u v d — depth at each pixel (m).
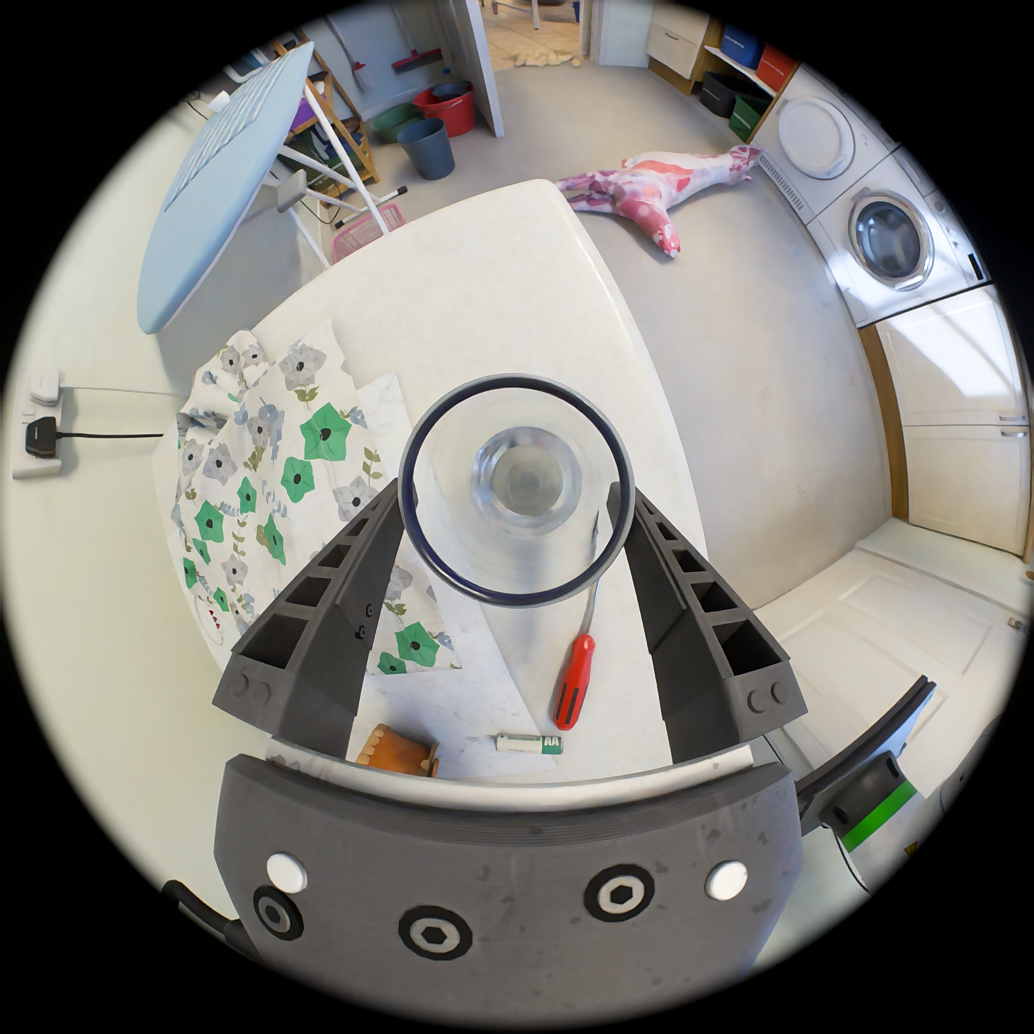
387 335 0.162
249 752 0.262
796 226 0.700
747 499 0.953
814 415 0.868
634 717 0.186
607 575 0.172
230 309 0.435
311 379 0.151
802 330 0.815
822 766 0.181
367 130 0.783
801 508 0.930
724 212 0.761
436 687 0.191
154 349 0.247
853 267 0.565
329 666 0.050
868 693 0.368
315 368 0.150
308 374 0.149
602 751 0.193
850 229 0.434
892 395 0.688
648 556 0.076
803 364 0.841
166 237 0.130
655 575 0.071
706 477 0.959
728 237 0.787
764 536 0.964
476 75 0.445
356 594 0.064
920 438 0.565
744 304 0.838
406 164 0.838
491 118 0.664
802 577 0.967
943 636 0.257
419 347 0.162
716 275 0.833
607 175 0.647
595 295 0.149
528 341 0.157
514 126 0.760
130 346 0.192
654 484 0.162
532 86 0.665
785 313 0.815
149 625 0.200
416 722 0.199
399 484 0.089
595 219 0.845
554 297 0.151
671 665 0.059
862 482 0.869
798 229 0.702
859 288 0.601
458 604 0.179
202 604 0.215
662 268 0.856
